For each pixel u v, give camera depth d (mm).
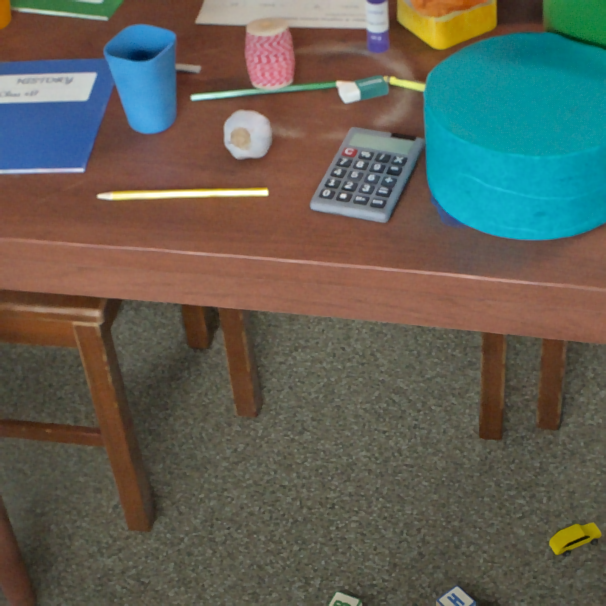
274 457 2164
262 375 2273
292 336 2325
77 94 1511
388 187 1372
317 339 2318
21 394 2271
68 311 1739
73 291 1469
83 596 2016
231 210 1378
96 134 1468
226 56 1549
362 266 1319
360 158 1403
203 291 1437
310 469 2146
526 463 2136
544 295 1306
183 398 2249
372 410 2216
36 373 2299
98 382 1838
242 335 2074
